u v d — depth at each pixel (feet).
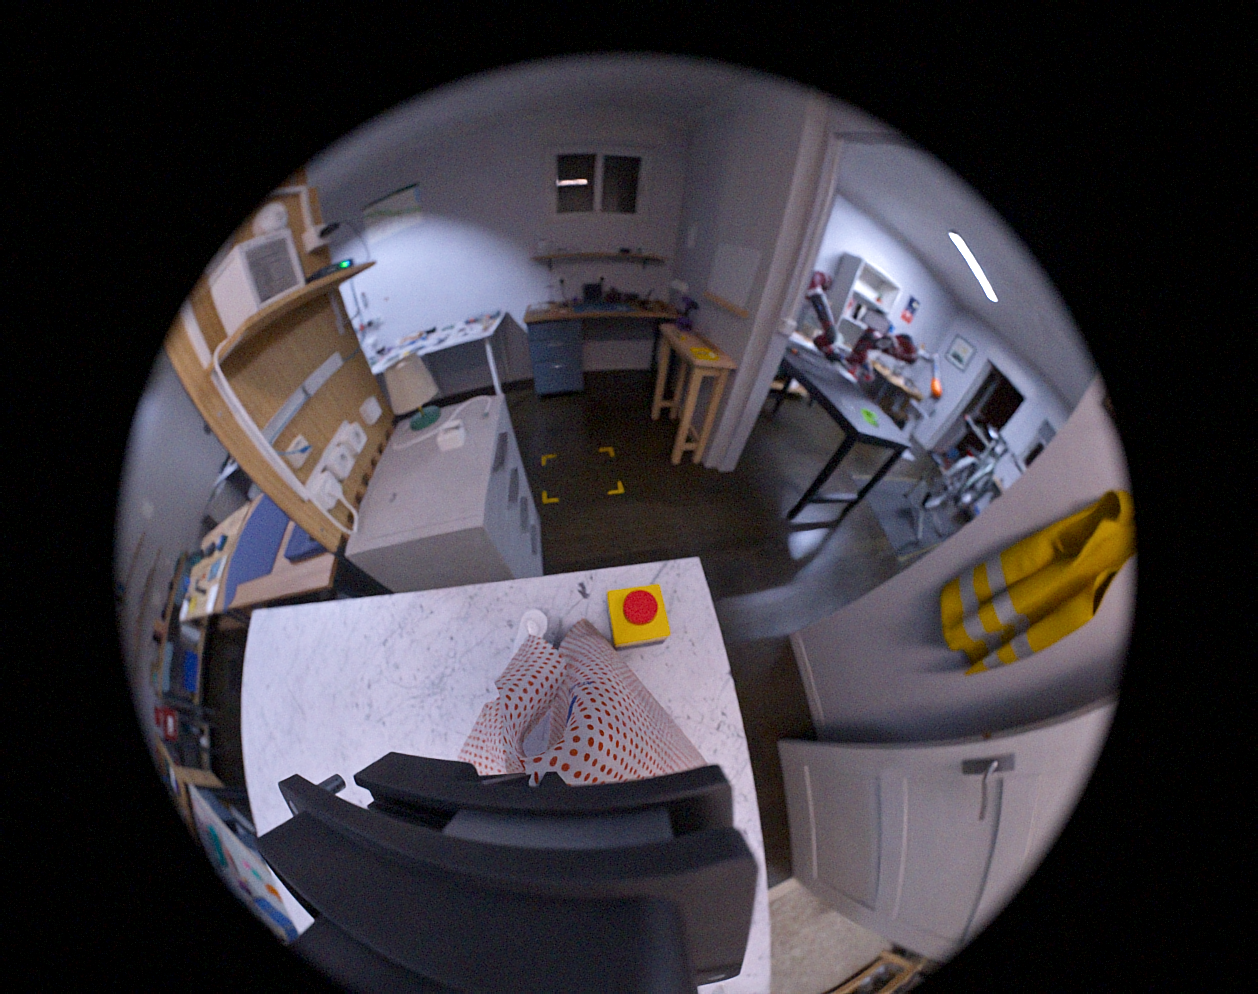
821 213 1.141
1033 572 0.551
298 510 1.172
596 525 5.114
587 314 4.923
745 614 4.479
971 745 0.713
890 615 2.329
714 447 5.493
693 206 3.011
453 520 1.923
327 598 3.979
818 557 5.116
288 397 0.860
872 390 9.150
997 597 0.873
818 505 5.818
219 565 1.473
